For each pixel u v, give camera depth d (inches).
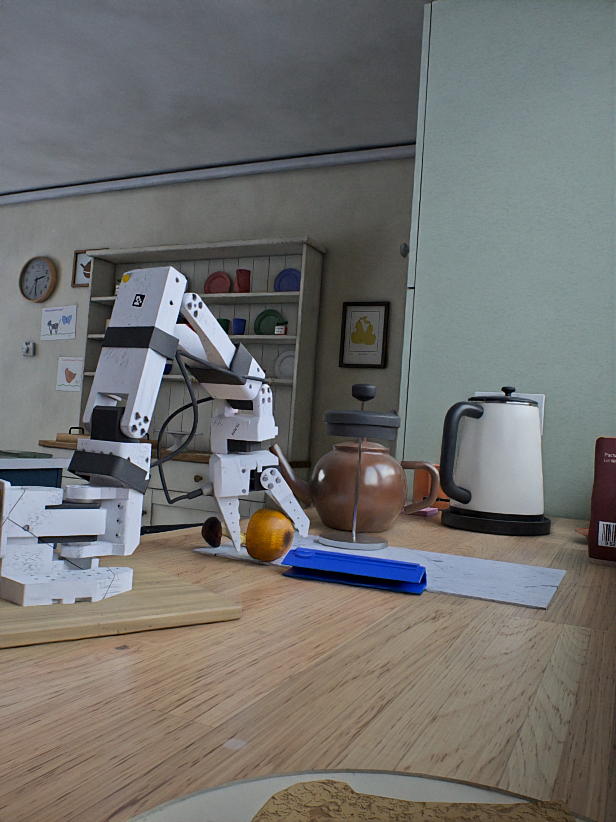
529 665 17.19
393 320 132.29
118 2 92.26
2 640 15.48
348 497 38.15
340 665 16.29
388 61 103.01
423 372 61.57
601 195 56.03
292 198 143.45
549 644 19.17
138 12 94.40
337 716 13.29
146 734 11.87
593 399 55.36
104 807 9.46
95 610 17.89
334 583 25.29
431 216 62.16
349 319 135.97
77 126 134.12
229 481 26.65
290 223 143.27
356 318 135.35
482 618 21.62
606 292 55.43
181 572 25.23
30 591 17.79
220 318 141.25
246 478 26.88
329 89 113.04
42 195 172.14
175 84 114.77
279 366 140.74
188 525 83.37
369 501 38.11
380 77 107.94
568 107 57.56
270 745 11.83
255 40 99.81
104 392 21.41
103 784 10.08
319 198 140.75
